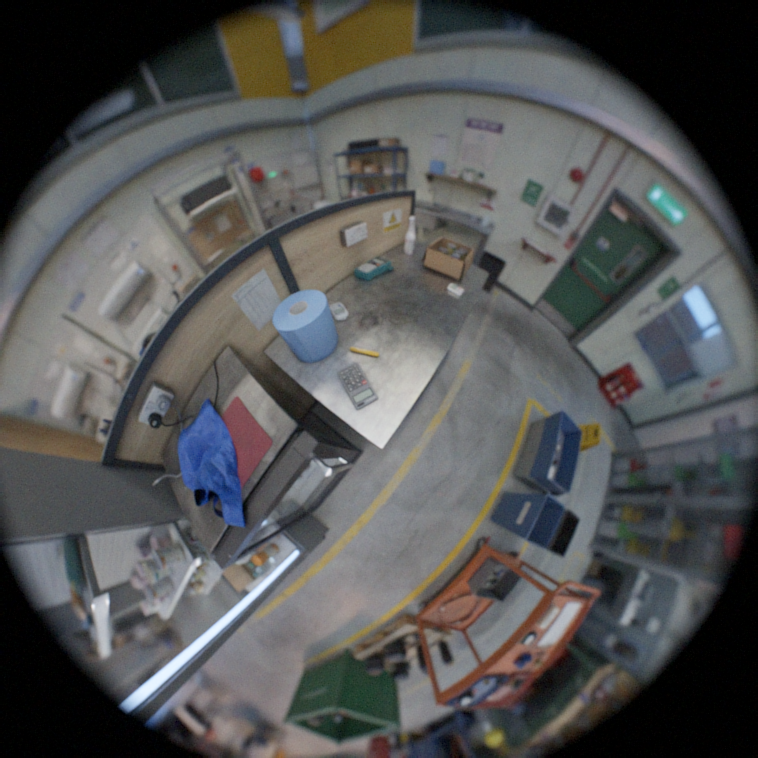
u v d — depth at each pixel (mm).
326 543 1059
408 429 1386
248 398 418
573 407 1316
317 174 1499
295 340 505
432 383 1514
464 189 1065
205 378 454
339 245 638
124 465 174
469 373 1536
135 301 715
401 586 871
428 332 671
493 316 1807
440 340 656
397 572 937
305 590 843
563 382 1446
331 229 537
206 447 358
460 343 1657
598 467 957
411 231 765
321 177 1626
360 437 1379
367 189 1677
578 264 854
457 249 836
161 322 1108
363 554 1020
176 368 340
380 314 712
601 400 1285
